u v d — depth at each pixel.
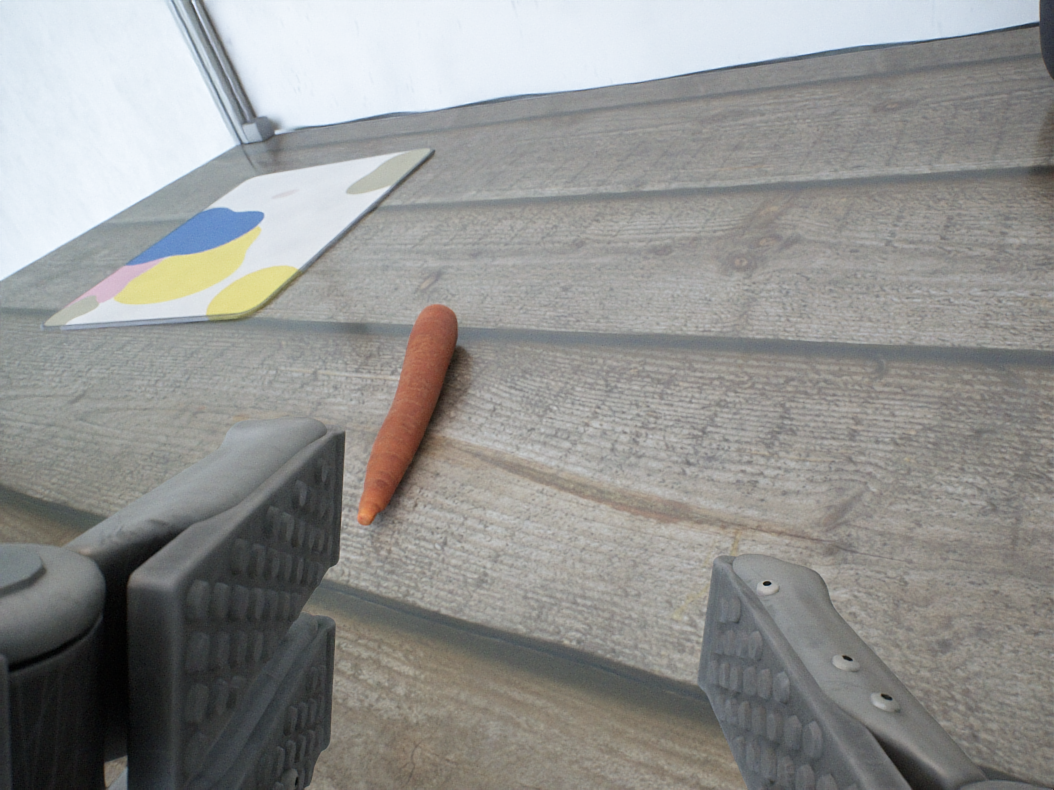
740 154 0.627
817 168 0.568
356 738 0.290
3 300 0.869
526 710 0.280
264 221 0.827
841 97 0.666
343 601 0.349
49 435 0.565
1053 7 0.510
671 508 0.339
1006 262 0.414
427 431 0.437
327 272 0.669
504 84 0.969
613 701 0.273
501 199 0.694
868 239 0.471
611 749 0.259
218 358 0.591
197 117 1.343
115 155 1.523
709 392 0.396
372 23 1.000
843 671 0.078
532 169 0.735
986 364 0.357
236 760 0.079
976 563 0.277
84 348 0.684
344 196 0.820
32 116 1.580
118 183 1.574
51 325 0.748
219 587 0.065
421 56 0.985
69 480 0.504
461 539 0.360
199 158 1.406
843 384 0.373
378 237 0.703
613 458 0.376
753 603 0.093
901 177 0.522
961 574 0.275
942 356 0.369
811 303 0.434
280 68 1.119
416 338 0.471
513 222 0.644
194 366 0.591
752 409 0.376
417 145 0.909
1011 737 0.229
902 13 0.722
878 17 0.736
